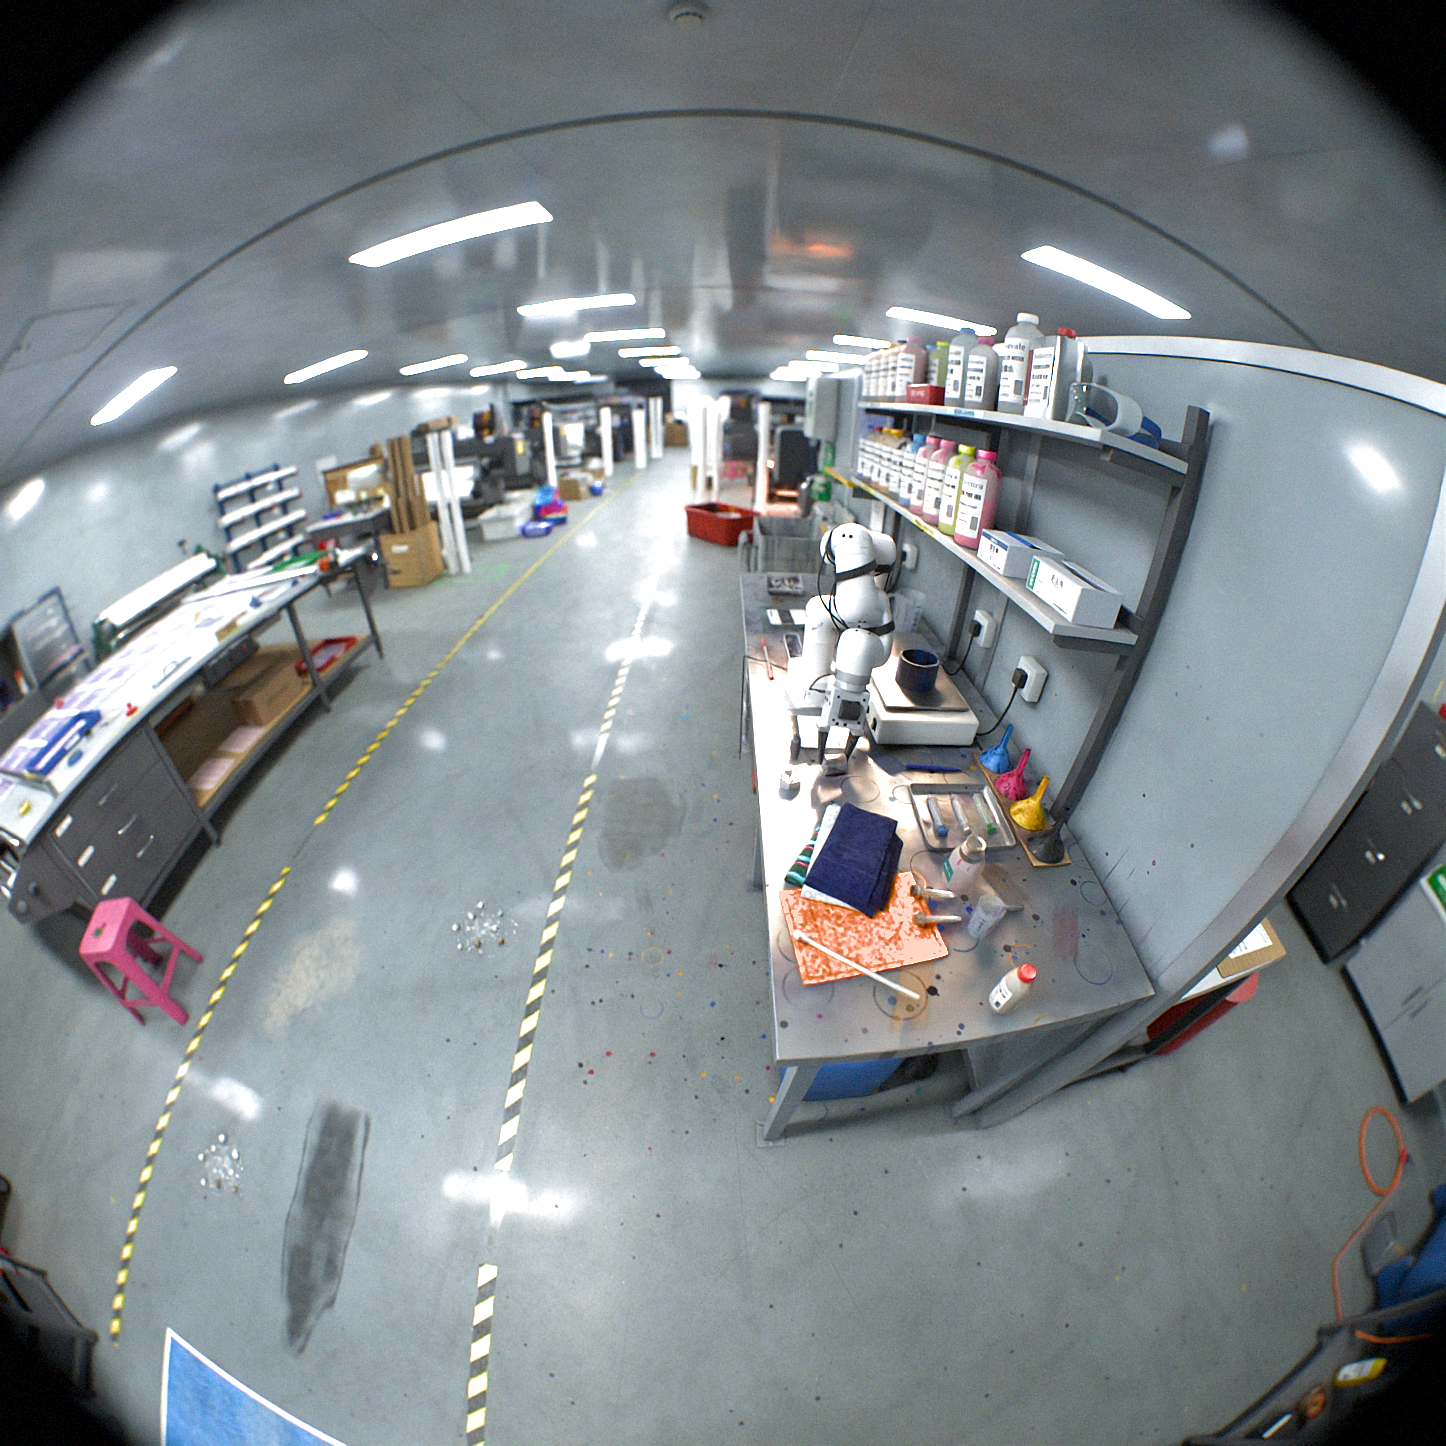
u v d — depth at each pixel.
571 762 2.521
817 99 0.790
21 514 1.262
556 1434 0.419
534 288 3.205
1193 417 0.487
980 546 0.980
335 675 2.926
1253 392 0.378
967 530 1.030
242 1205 0.684
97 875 1.037
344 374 4.909
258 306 1.581
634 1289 0.815
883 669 1.312
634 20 0.394
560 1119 1.201
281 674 2.470
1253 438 0.411
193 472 3.503
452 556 4.965
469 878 1.906
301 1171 0.866
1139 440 0.599
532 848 2.058
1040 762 1.130
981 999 0.685
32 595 1.634
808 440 4.802
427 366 6.285
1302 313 0.794
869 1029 0.661
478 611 4.161
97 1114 0.602
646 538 5.969
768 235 2.268
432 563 4.924
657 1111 1.248
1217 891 0.557
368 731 2.705
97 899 1.022
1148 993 0.642
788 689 1.392
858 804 1.047
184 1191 0.608
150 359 1.322
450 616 4.100
